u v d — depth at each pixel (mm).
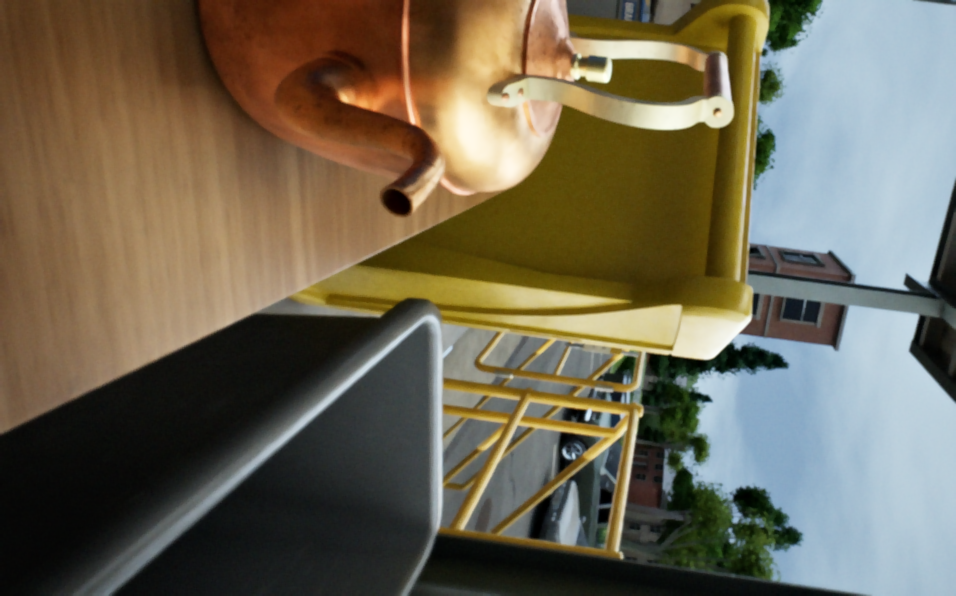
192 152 260
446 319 1456
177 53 247
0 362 198
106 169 224
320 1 230
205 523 963
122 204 232
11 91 190
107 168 224
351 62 230
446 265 1044
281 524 981
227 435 518
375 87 239
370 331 738
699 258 1082
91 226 221
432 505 1004
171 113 247
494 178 296
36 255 204
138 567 415
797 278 4154
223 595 860
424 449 969
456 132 254
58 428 566
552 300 1120
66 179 210
